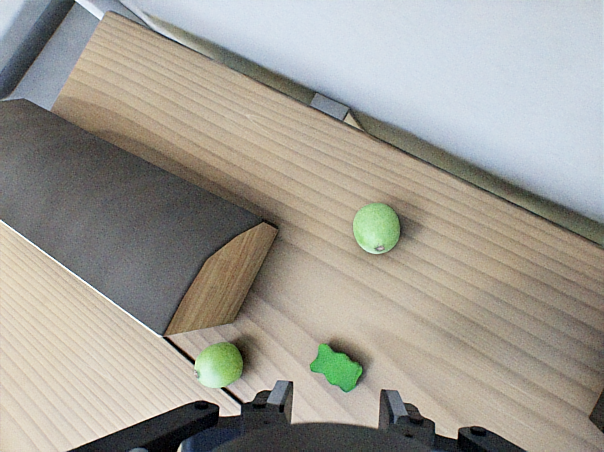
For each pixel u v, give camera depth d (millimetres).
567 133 196
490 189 344
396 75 241
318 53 277
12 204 323
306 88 369
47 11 694
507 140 239
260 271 321
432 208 287
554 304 255
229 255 282
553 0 129
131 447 127
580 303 250
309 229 314
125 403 342
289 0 229
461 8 156
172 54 383
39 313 387
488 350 262
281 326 309
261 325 314
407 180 295
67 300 379
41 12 693
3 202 326
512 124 218
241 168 341
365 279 294
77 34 749
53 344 376
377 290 290
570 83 161
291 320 307
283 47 304
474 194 279
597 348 244
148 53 393
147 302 267
